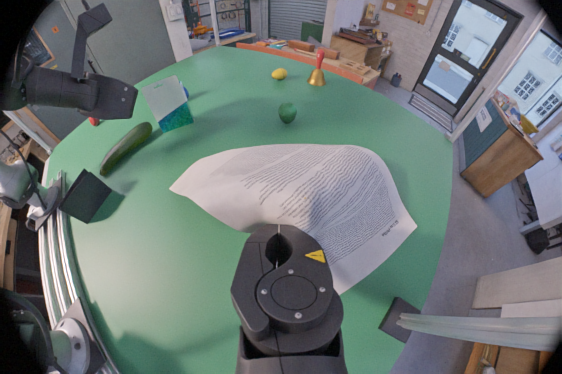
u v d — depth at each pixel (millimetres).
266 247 135
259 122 412
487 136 1241
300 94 493
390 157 380
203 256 248
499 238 1183
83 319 129
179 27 639
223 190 175
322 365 56
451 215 1330
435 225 293
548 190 914
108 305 172
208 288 223
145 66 644
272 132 394
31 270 533
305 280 99
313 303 82
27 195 153
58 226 203
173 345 166
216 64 641
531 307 368
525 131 904
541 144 1150
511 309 490
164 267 229
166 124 374
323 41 1725
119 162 335
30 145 632
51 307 117
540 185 1063
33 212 177
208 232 269
